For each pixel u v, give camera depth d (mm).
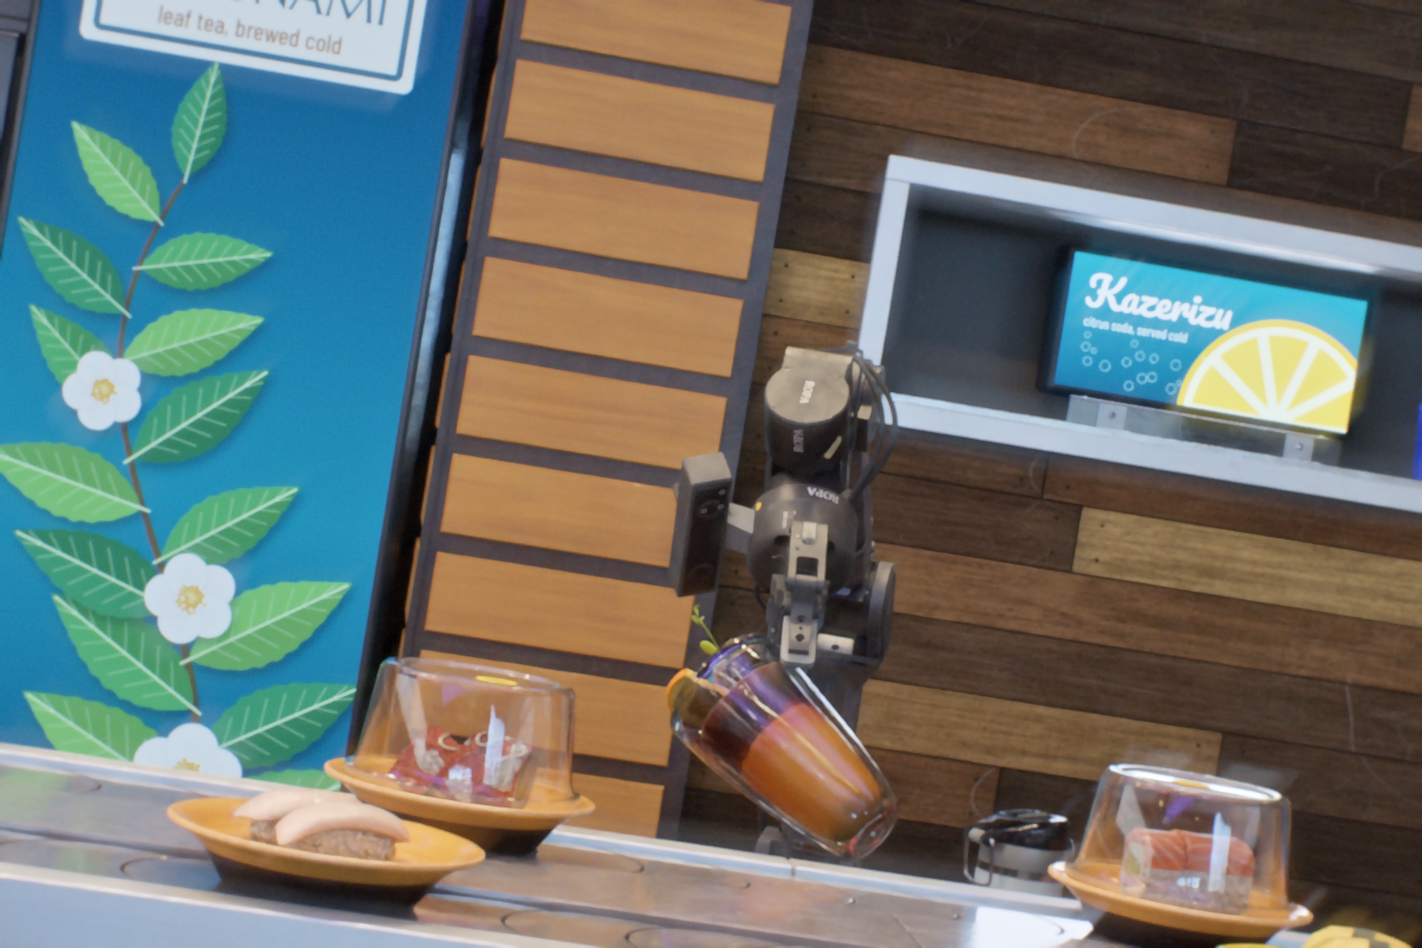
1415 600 4494
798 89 4270
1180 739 4461
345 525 4445
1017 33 4397
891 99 4378
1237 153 4444
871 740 4407
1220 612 4463
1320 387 4660
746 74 4250
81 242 4386
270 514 4431
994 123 4396
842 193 4376
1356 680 4491
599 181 4231
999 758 4430
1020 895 1754
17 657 4397
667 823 4287
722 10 4243
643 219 4241
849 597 2358
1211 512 4457
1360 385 4880
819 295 4380
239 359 4418
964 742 4423
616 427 4246
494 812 1572
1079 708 4442
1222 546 4457
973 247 4798
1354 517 4483
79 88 4377
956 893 1732
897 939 1524
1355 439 4883
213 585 4426
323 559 4443
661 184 4253
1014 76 4398
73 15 4373
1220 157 4437
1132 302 4620
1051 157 4407
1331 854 4498
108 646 4411
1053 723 4438
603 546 4252
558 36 4217
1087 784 4451
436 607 4228
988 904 1725
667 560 4263
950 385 4802
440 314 5396
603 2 4223
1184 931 1636
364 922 1332
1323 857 4496
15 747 1686
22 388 4383
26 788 1549
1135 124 4421
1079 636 4440
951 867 4430
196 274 4406
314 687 4448
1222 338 4639
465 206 4928
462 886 1470
